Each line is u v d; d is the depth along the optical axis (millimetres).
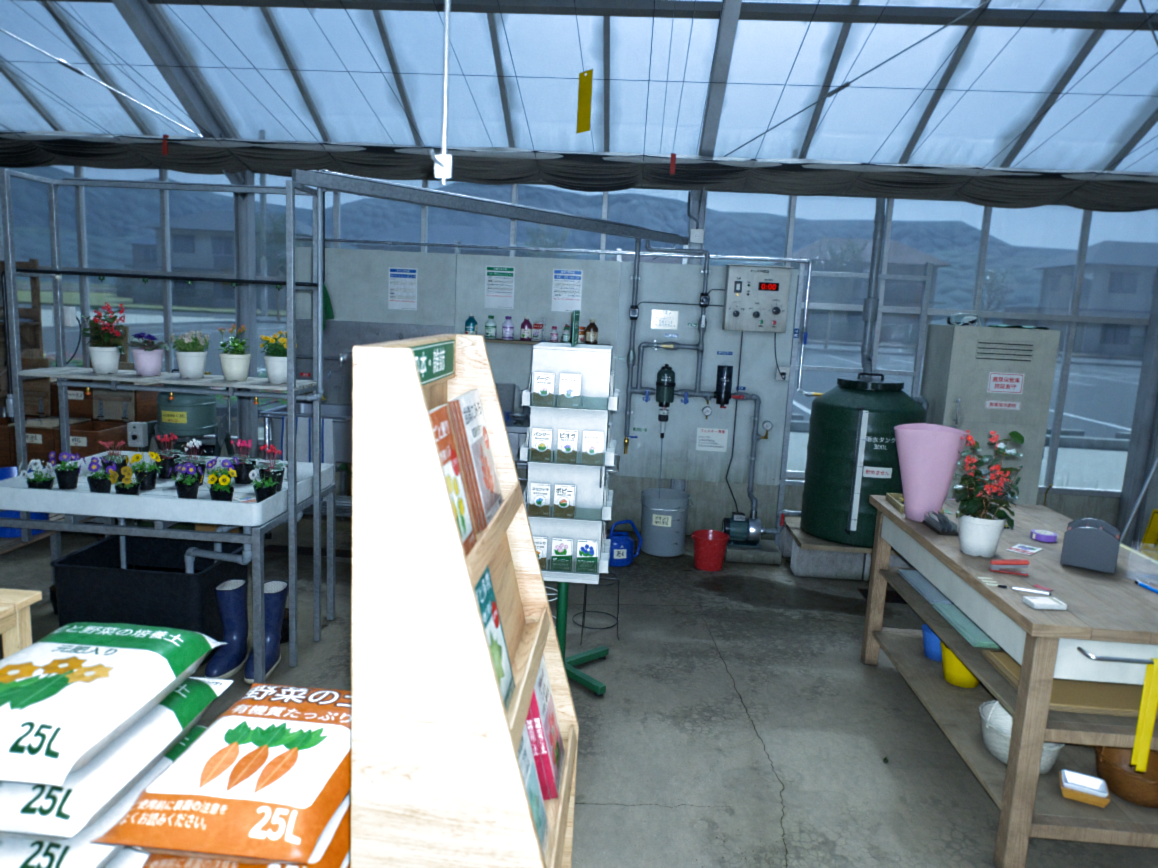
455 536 1307
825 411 4776
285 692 1918
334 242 5465
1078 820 2296
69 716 1545
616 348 5289
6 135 4873
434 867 1403
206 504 3009
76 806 1518
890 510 3338
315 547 3543
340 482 5719
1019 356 4743
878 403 4635
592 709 3122
